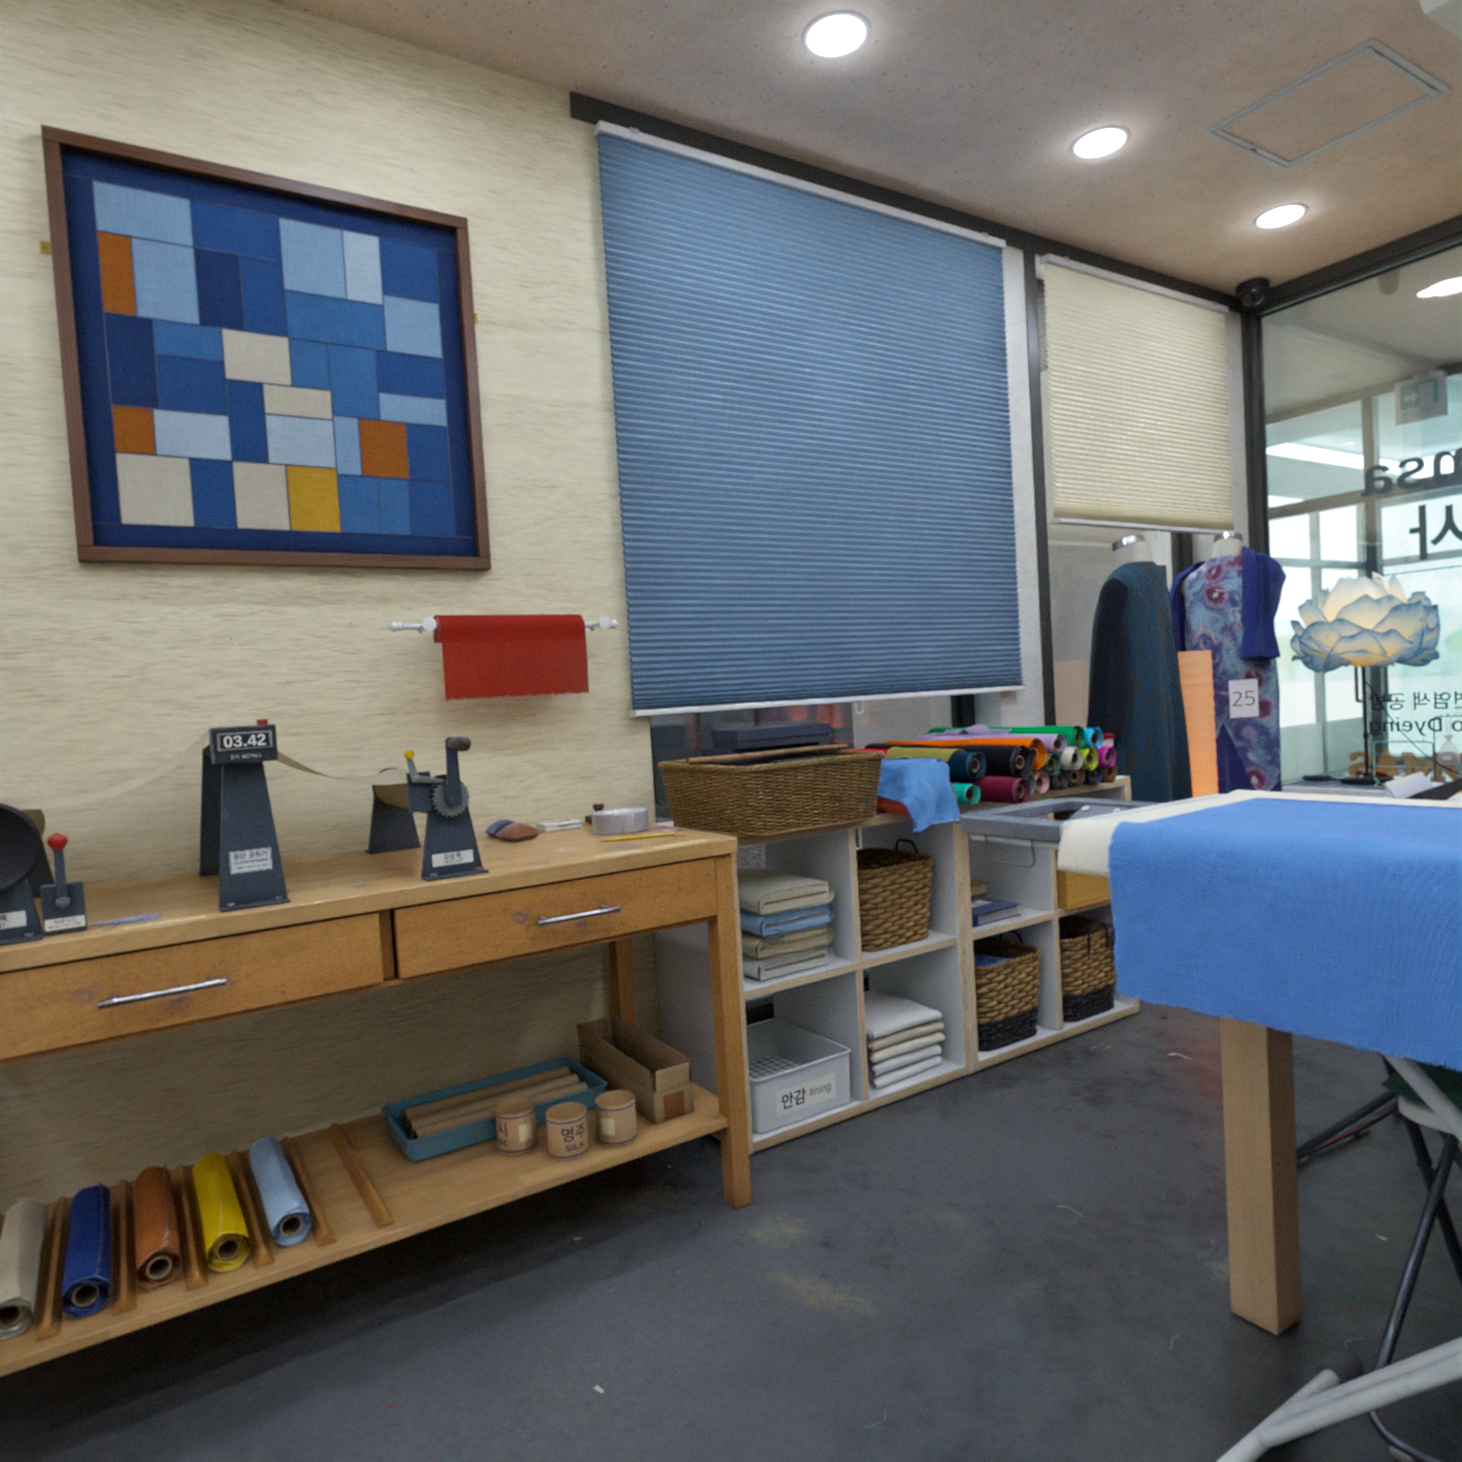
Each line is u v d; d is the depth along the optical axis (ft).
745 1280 5.933
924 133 8.979
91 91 6.291
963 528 10.449
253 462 6.771
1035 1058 9.134
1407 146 9.710
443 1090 7.140
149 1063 6.482
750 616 8.950
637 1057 7.582
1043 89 8.416
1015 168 9.688
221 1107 6.714
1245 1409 4.667
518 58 7.613
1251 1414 4.634
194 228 6.575
